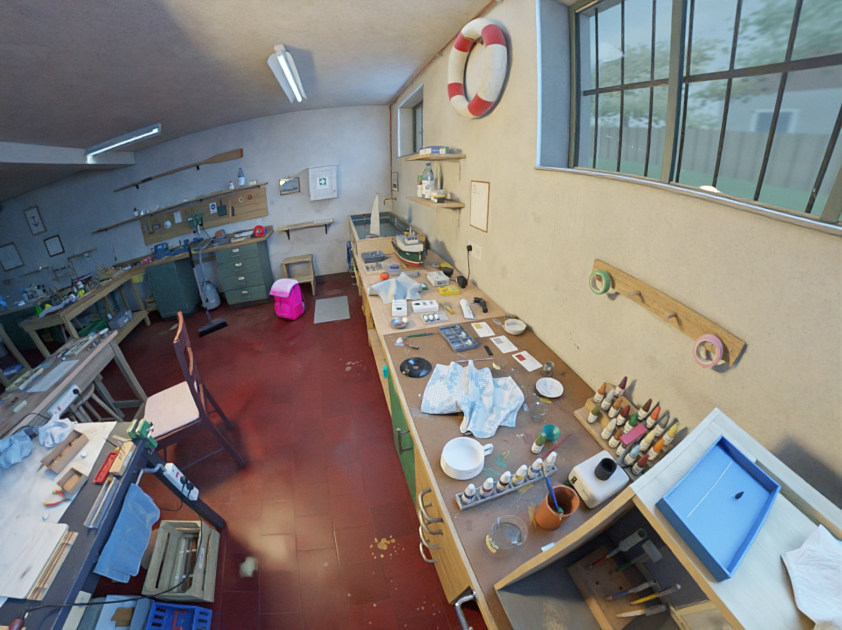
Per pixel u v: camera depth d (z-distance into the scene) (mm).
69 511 341
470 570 400
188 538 871
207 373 2081
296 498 1233
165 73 914
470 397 835
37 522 279
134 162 2135
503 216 1239
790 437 236
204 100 1534
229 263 2888
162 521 797
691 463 211
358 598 806
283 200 3185
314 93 2137
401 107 2657
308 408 1841
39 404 593
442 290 1524
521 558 410
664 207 489
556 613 291
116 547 361
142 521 493
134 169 2192
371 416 1808
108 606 441
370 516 1187
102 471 472
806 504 117
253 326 2819
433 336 1142
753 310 317
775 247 258
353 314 3041
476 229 1524
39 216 1750
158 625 492
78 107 785
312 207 3352
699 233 415
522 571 266
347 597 805
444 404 809
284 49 1107
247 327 2799
